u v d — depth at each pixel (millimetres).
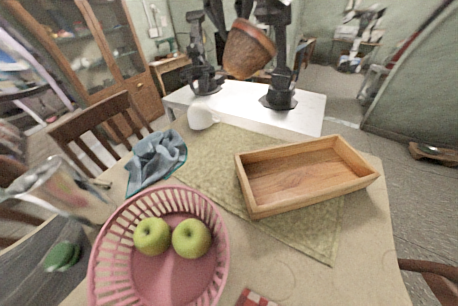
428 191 889
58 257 201
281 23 391
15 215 370
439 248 659
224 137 461
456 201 823
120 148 1725
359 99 2114
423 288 566
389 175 1048
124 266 224
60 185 183
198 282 202
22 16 783
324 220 248
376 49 3106
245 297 181
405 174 1025
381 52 3080
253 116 636
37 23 821
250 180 321
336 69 3489
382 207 246
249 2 201
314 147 356
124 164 422
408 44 1333
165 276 210
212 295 163
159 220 235
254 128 488
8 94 2222
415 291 560
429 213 783
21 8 775
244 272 210
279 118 606
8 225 1032
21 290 198
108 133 1756
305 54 4247
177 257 231
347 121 1679
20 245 251
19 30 933
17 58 2399
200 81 849
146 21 1705
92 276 156
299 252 220
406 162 1113
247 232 256
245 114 655
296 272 200
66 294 188
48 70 2782
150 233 215
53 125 2777
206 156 406
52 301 184
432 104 996
